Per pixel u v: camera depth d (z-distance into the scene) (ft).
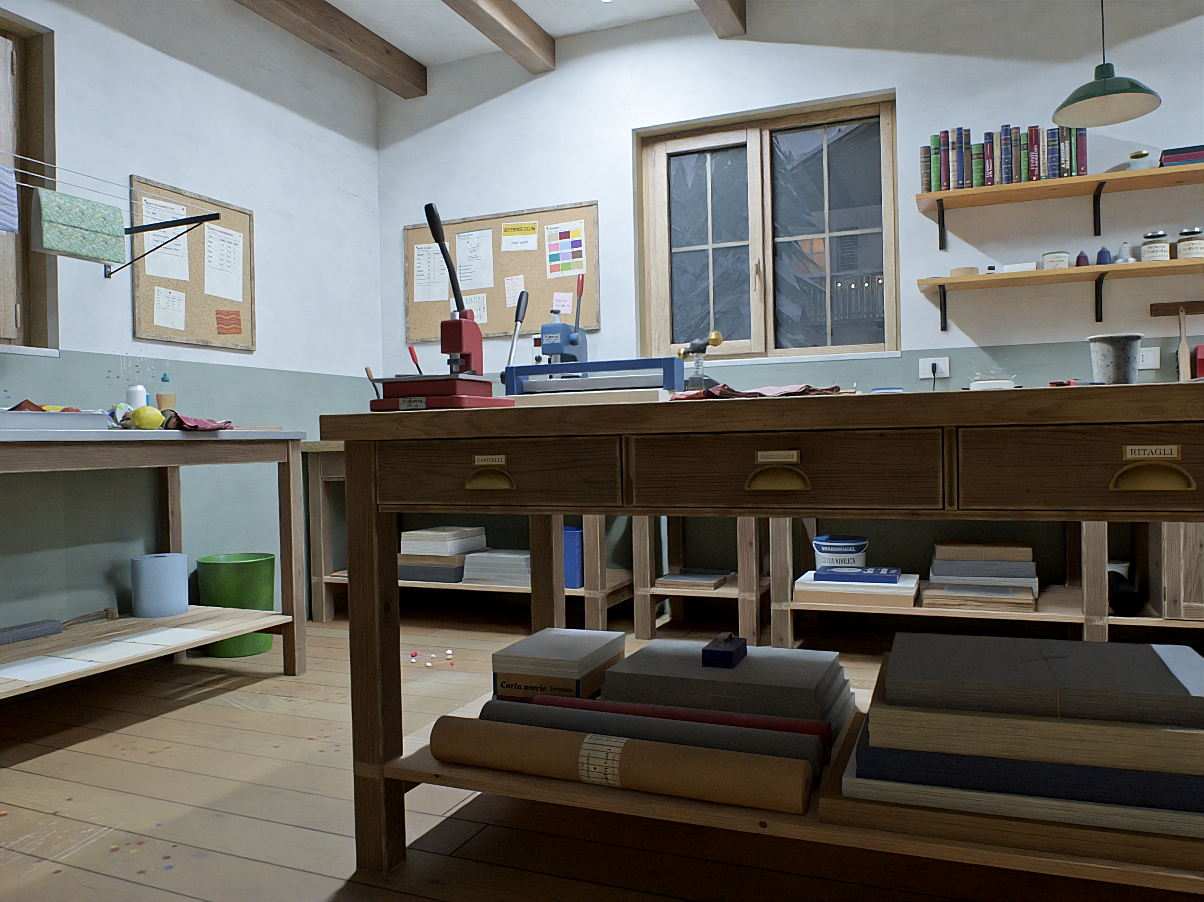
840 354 12.881
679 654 6.734
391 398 5.707
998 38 11.973
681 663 6.460
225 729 8.609
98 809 6.694
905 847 4.404
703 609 13.748
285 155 13.716
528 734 5.371
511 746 5.355
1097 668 4.725
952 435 4.298
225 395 12.568
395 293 15.789
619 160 14.116
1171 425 3.921
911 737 4.559
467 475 5.309
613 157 14.154
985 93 12.054
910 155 12.446
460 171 15.230
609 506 5.038
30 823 6.441
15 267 10.183
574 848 5.950
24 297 10.368
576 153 14.397
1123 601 9.897
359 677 5.637
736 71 13.365
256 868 5.724
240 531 12.795
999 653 5.112
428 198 15.486
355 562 5.628
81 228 9.360
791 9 13.029
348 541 5.646
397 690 5.746
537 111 14.648
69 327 10.369
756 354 13.827
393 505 5.548
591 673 6.539
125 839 6.168
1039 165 11.234
